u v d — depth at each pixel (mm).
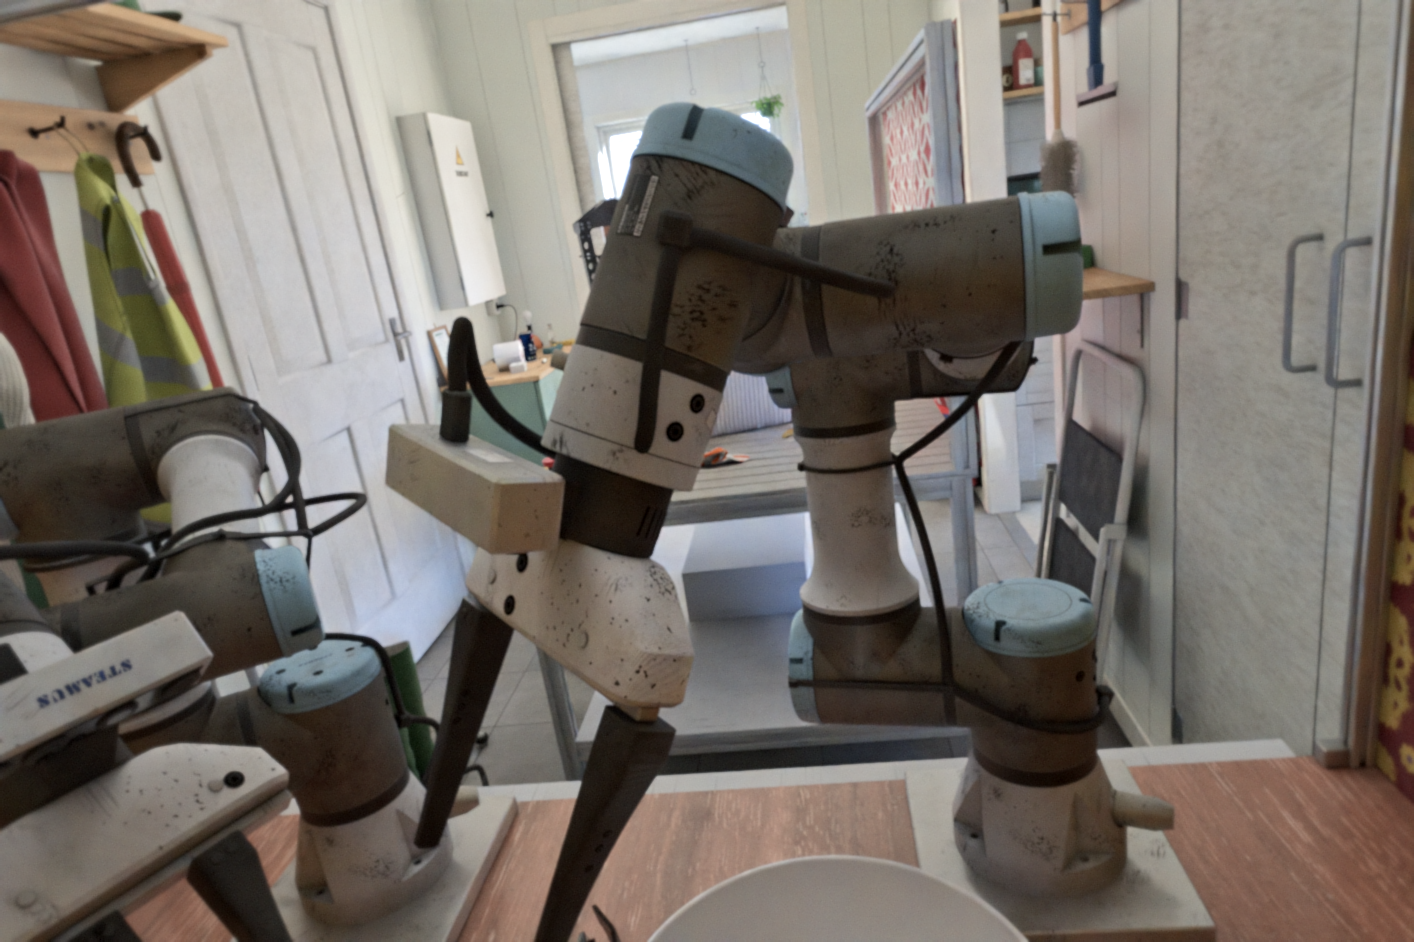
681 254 312
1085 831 641
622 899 723
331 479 2524
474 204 3544
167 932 764
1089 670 617
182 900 801
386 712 730
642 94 7797
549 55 3650
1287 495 1212
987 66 2953
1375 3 925
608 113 7858
